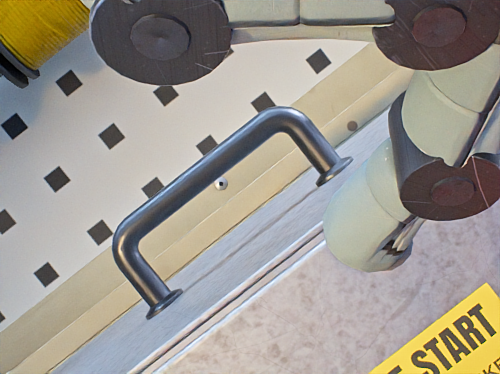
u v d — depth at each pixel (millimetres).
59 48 463
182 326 267
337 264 260
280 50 518
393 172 143
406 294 261
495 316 262
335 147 461
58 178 521
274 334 261
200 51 115
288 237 278
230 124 521
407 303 262
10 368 526
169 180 522
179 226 522
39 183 521
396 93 459
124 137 520
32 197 521
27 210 522
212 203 522
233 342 261
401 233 151
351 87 519
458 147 131
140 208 338
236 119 520
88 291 524
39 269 524
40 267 524
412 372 263
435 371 263
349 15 111
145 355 267
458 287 261
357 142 383
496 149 135
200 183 336
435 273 261
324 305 261
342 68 518
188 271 396
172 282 402
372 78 519
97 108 519
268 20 111
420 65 118
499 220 260
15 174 520
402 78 459
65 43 463
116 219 523
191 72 118
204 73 118
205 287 309
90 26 112
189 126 520
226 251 362
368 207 148
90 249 524
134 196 522
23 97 517
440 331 262
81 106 518
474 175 136
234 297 263
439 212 143
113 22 111
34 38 444
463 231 260
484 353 263
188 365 262
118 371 277
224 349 262
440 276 261
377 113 460
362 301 261
